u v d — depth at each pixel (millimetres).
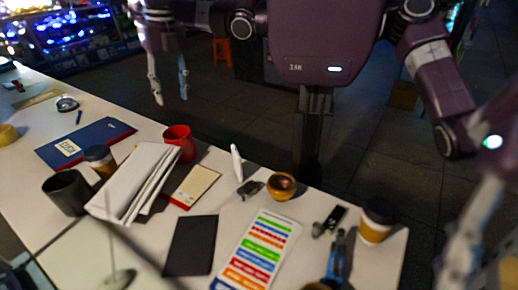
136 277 474
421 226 1554
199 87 3436
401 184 1839
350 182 1880
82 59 4086
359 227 501
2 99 1175
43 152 789
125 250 520
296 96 3068
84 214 597
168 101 3137
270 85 3312
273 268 470
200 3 701
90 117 990
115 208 526
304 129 1062
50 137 886
